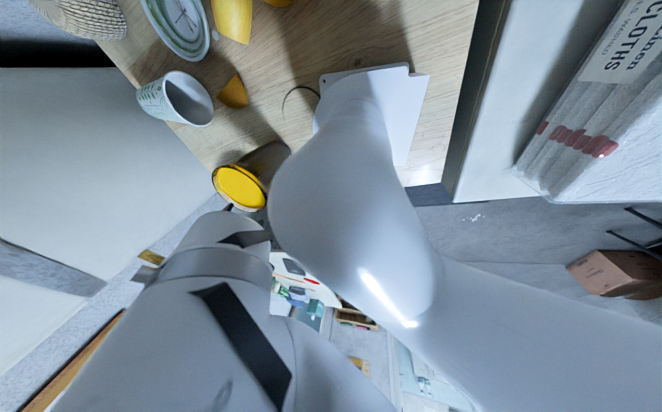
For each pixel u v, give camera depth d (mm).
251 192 245
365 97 180
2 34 308
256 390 66
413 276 78
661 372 55
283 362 79
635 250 1205
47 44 364
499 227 1332
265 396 67
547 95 213
